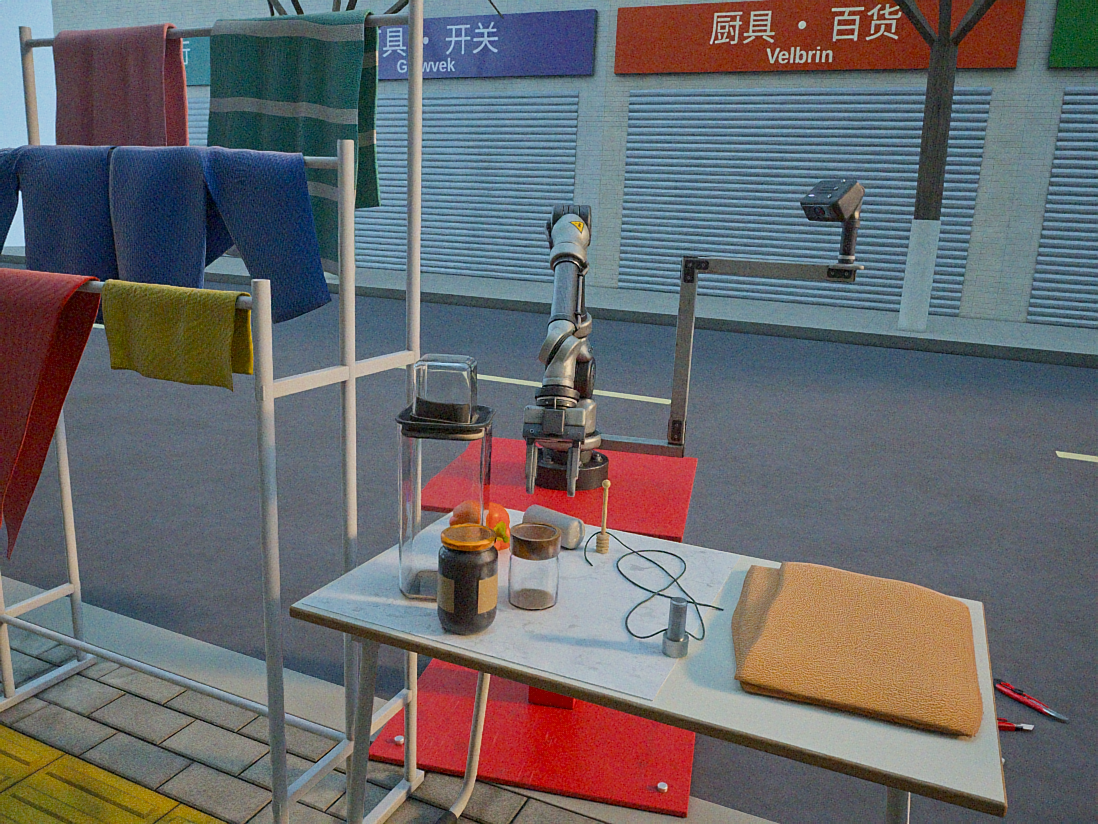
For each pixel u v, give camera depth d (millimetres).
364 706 1082
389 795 1510
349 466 1245
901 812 856
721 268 1605
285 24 1332
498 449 1937
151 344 1114
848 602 1081
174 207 1268
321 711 1784
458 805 1484
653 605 1089
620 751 1676
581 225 1479
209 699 1808
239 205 1219
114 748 1630
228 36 1374
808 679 895
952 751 811
